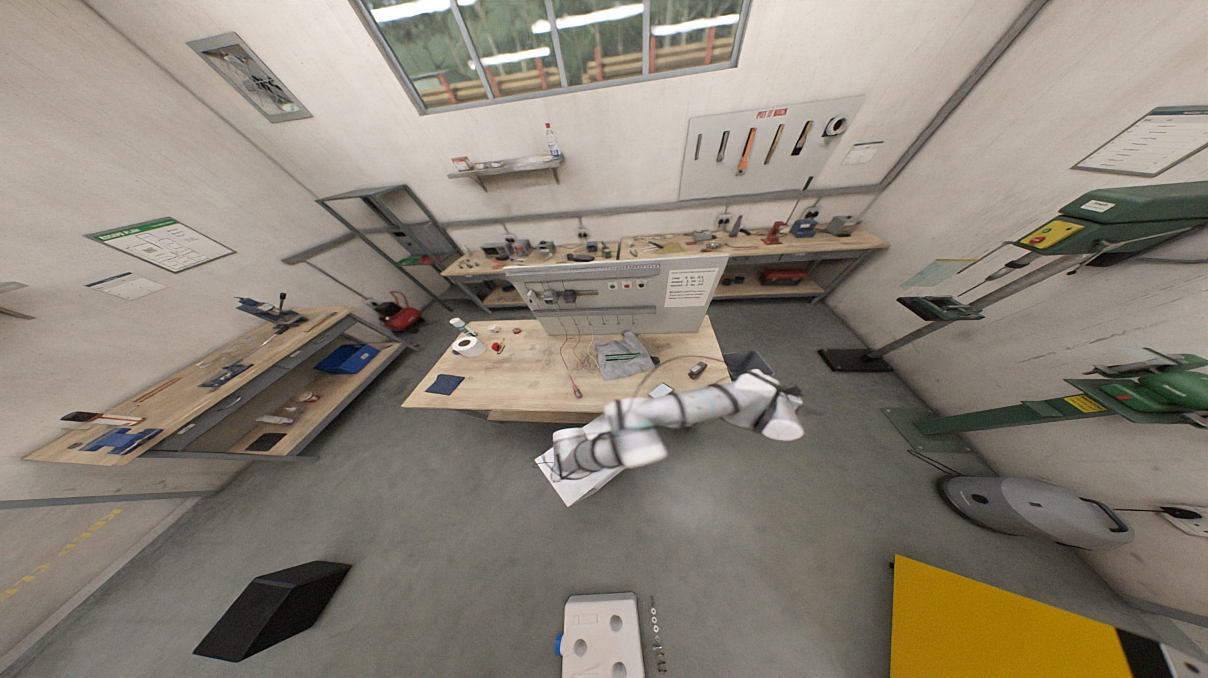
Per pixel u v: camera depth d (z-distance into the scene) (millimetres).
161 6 1359
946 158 1610
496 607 1199
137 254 1494
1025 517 1030
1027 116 1274
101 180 1399
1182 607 921
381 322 2727
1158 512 962
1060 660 628
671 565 1248
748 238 2256
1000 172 1371
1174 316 929
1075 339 1141
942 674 781
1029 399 1278
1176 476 928
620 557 1290
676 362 1246
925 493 1362
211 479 1746
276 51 1491
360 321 2185
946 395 1624
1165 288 944
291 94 1662
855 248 1957
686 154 1859
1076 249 948
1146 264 979
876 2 1237
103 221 1403
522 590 1234
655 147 1840
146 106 1530
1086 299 1111
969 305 1368
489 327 1565
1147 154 972
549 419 1703
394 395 2304
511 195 2227
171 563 1473
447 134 1831
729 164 1906
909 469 1453
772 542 1274
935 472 1430
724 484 1491
